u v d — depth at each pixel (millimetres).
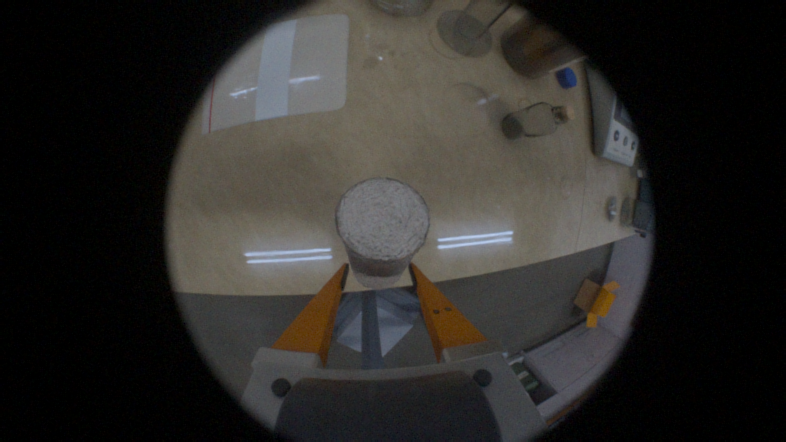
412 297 968
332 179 213
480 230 267
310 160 202
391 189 116
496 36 202
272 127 183
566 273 1517
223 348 1021
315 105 188
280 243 216
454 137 229
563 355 1426
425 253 258
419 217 112
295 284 232
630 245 1370
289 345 72
